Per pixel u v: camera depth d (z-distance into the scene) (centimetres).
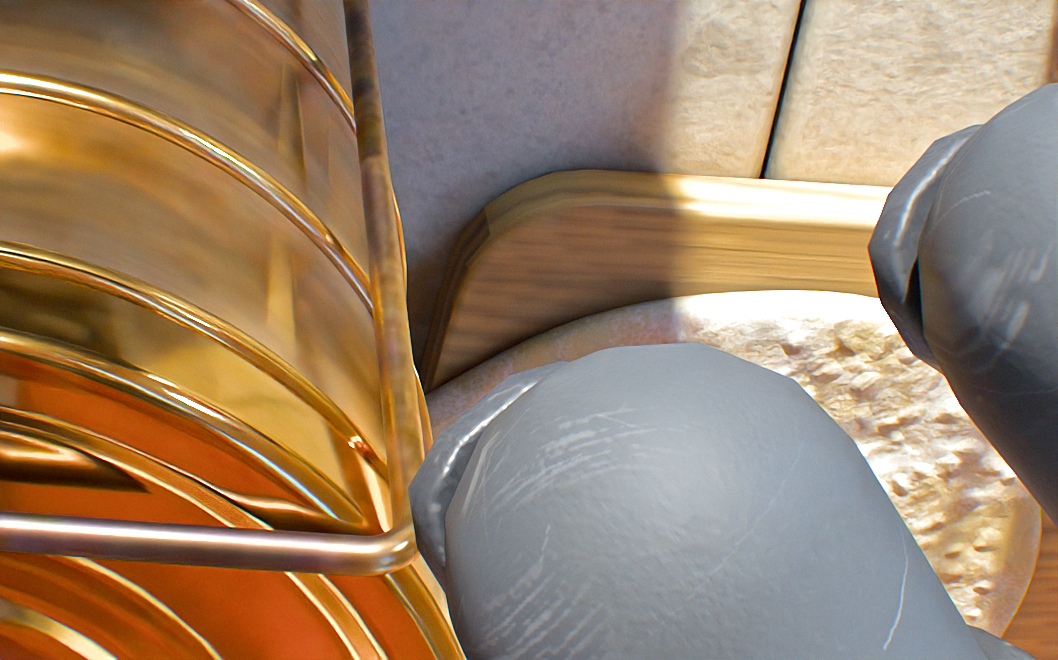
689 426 7.2
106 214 21.4
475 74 40.0
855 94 41.3
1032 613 48.1
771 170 42.6
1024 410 7.9
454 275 41.2
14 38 24.4
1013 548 45.7
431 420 41.5
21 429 18.9
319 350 22.5
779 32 40.3
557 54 40.0
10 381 18.2
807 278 41.6
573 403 7.4
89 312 19.1
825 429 7.5
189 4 27.6
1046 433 7.9
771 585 7.0
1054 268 7.6
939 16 40.5
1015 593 46.6
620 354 7.6
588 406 7.3
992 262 7.8
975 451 43.9
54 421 18.6
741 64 40.6
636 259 40.8
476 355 41.6
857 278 41.8
